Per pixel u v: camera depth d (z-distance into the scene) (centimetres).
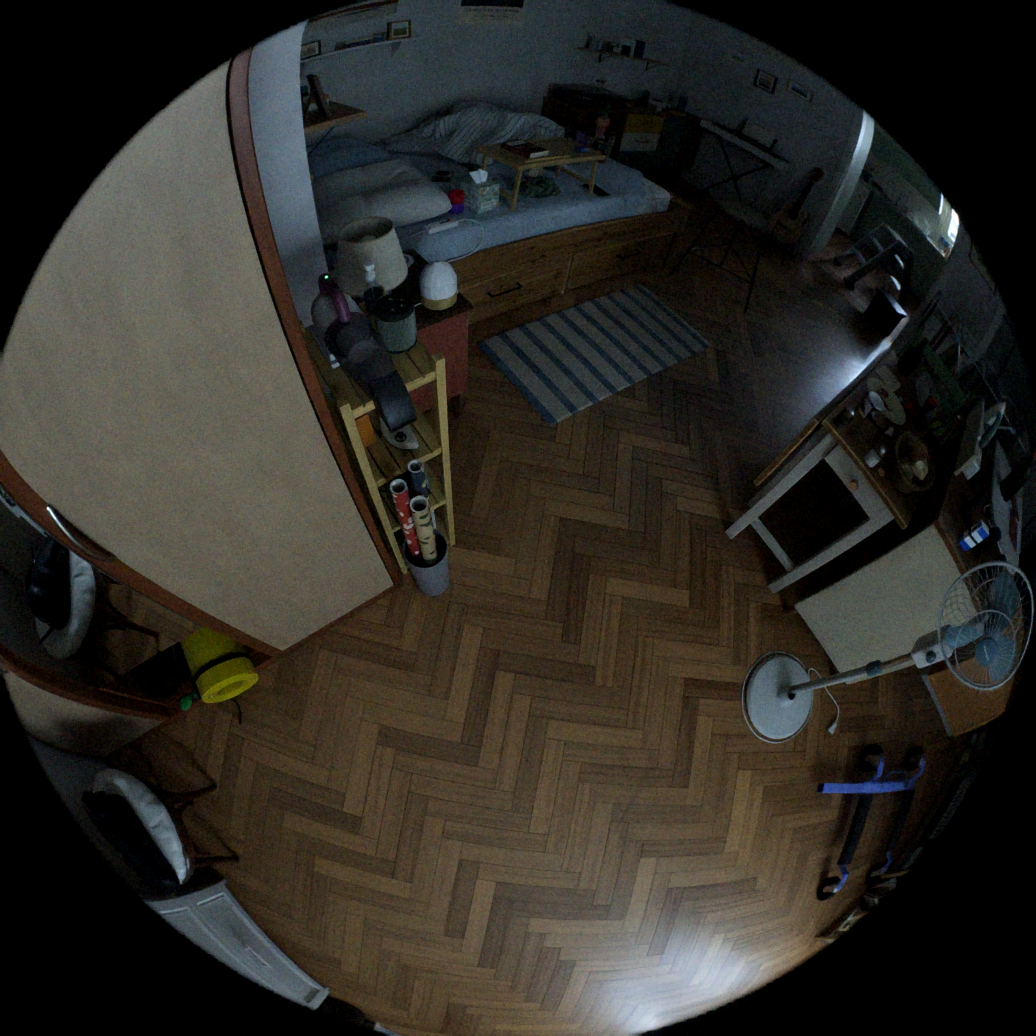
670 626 152.7
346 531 101.0
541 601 153.2
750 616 156.2
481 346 201.3
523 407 188.0
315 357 81.7
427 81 186.1
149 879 51.9
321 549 100.1
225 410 54.1
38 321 21.8
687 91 256.5
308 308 111.1
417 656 141.6
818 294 269.5
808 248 278.9
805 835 117.4
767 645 151.6
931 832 93.0
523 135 185.6
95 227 21.1
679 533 168.8
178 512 61.2
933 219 241.2
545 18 159.2
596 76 229.0
